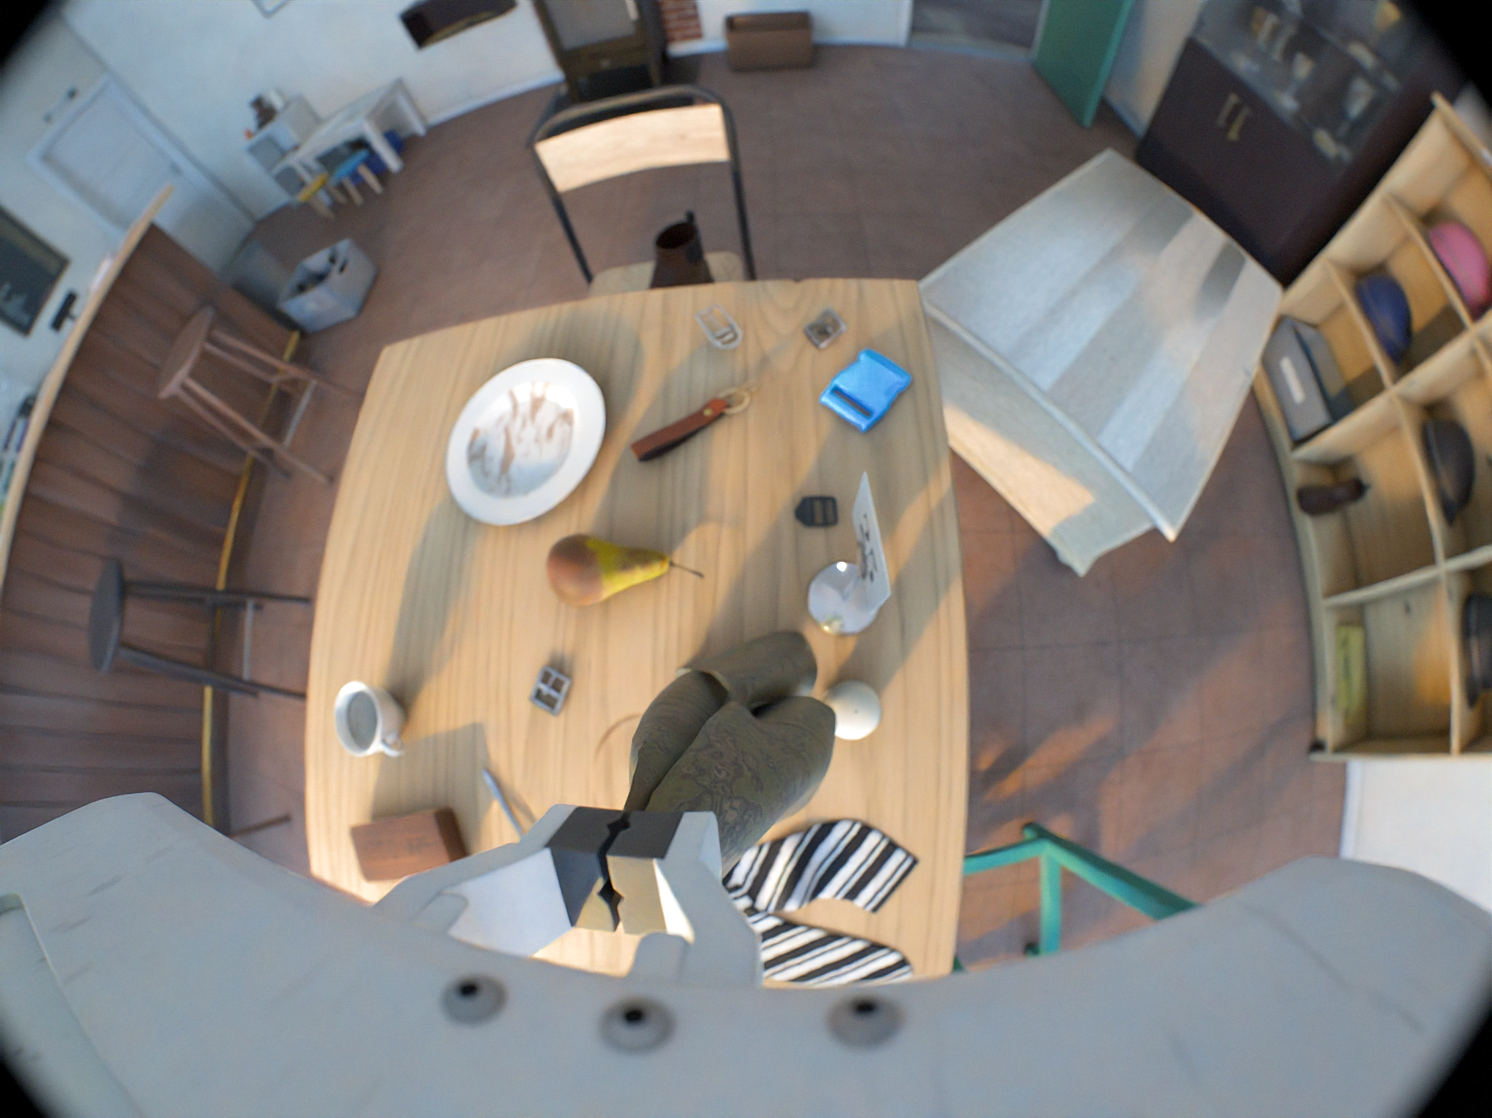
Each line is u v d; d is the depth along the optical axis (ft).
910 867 1.303
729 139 2.346
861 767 1.410
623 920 0.230
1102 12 3.391
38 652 1.876
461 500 1.738
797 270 4.866
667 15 5.945
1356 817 2.312
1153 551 3.686
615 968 1.323
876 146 5.360
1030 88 5.656
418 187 6.702
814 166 5.337
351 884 1.480
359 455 1.970
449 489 1.834
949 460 1.607
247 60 4.035
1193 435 2.405
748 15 5.823
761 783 0.477
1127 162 3.092
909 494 1.594
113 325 2.525
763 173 5.391
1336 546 3.002
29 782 1.443
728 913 0.176
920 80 5.845
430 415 1.951
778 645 1.264
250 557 5.062
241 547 4.989
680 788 0.351
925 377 1.691
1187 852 2.951
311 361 5.815
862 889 1.305
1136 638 3.539
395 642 1.706
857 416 1.639
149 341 3.099
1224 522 3.616
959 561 1.520
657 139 2.377
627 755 1.504
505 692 1.602
